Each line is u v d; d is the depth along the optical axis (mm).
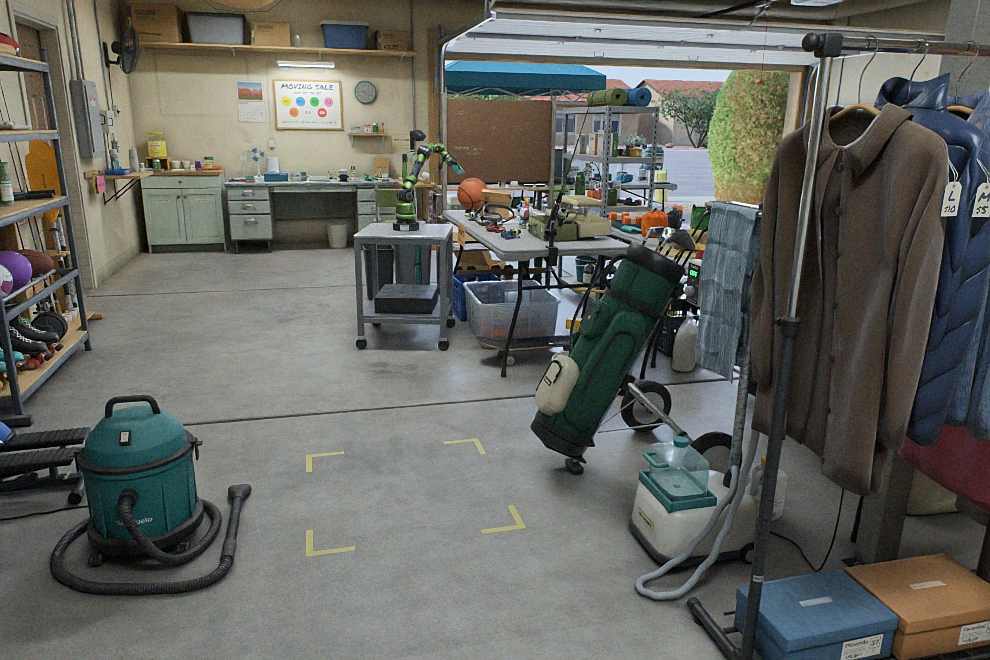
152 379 3889
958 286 1359
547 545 2400
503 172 5509
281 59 7785
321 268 6894
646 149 8245
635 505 2432
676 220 4492
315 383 3860
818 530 2511
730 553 2288
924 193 1306
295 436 3207
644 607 2097
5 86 4410
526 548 2382
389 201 6540
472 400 3668
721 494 2341
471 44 7822
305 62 7629
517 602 2112
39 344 3630
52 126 3991
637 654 1910
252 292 5893
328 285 6180
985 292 1473
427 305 4436
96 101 5934
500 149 5454
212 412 3459
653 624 2026
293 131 8015
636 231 4341
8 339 3223
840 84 9072
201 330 4808
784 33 6773
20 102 4628
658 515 2272
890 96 1565
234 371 4029
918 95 1493
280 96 7875
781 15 8878
